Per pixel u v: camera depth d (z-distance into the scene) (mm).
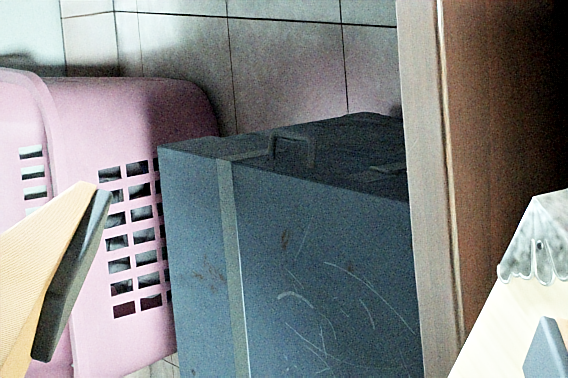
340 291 1437
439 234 844
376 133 1712
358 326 1419
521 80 848
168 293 2360
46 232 144
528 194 861
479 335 498
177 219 1718
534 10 847
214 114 2266
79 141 2105
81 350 2120
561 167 873
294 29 2029
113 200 2292
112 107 2156
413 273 1325
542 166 864
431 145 835
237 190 1581
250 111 2172
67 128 2094
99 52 2514
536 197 460
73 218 151
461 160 831
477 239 844
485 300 853
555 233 454
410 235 1319
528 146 857
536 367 162
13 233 141
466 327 848
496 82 838
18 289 128
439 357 868
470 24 823
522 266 470
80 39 2492
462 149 831
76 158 2104
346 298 1430
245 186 1565
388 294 1365
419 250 864
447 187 831
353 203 1391
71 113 2107
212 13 2221
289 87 2067
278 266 1533
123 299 2179
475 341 500
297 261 1498
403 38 840
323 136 1721
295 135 1533
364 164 1529
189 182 1676
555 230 454
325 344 1478
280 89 2088
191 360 1751
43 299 134
